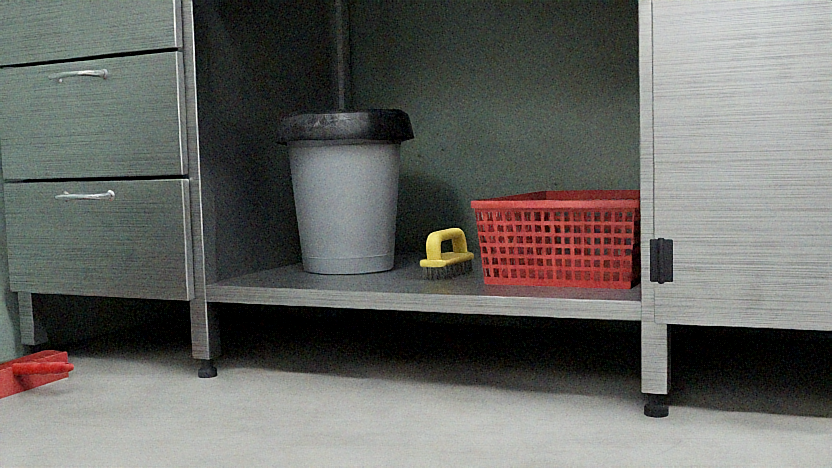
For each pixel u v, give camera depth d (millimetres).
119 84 1604
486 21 1981
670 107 1225
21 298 1779
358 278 1628
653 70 1230
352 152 1643
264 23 1781
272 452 1189
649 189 1267
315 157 1652
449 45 2021
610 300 1306
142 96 1586
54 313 1929
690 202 1226
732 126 1195
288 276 1685
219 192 1651
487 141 2005
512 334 1935
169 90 1561
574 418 1303
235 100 1694
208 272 1601
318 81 1978
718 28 1191
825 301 1167
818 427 1220
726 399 1375
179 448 1215
